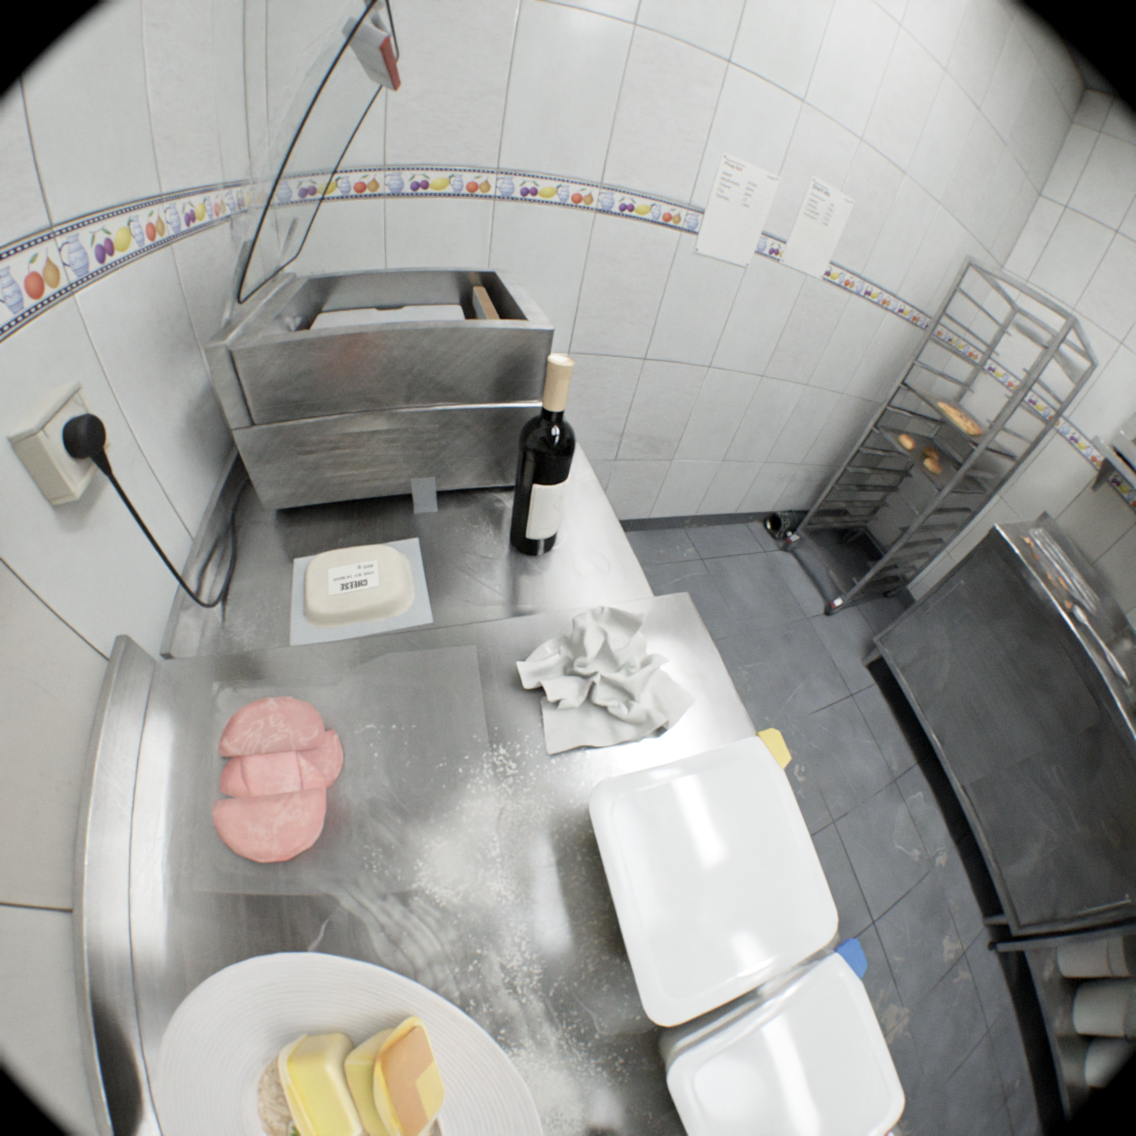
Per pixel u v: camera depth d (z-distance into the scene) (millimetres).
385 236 747
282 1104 135
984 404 1323
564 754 392
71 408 218
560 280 954
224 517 566
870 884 1038
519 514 588
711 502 1884
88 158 149
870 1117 118
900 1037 674
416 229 756
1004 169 647
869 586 1991
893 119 595
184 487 482
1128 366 644
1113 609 853
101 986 130
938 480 1262
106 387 291
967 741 1114
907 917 953
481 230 800
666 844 260
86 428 223
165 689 340
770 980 240
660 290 1031
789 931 223
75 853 178
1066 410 954
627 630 488
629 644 450
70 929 143
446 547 634
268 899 255
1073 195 558
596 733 404
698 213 855
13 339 149
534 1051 219
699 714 440
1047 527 1122
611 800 275
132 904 207
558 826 348
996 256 967
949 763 1184
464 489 722
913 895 1004
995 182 700
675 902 234
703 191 805
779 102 599
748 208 850
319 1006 192
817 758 1333
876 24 365
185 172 321
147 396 373
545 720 404
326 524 624
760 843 265
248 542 575
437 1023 201
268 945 231
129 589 348
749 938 220
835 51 458
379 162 606
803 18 397
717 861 255
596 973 269
